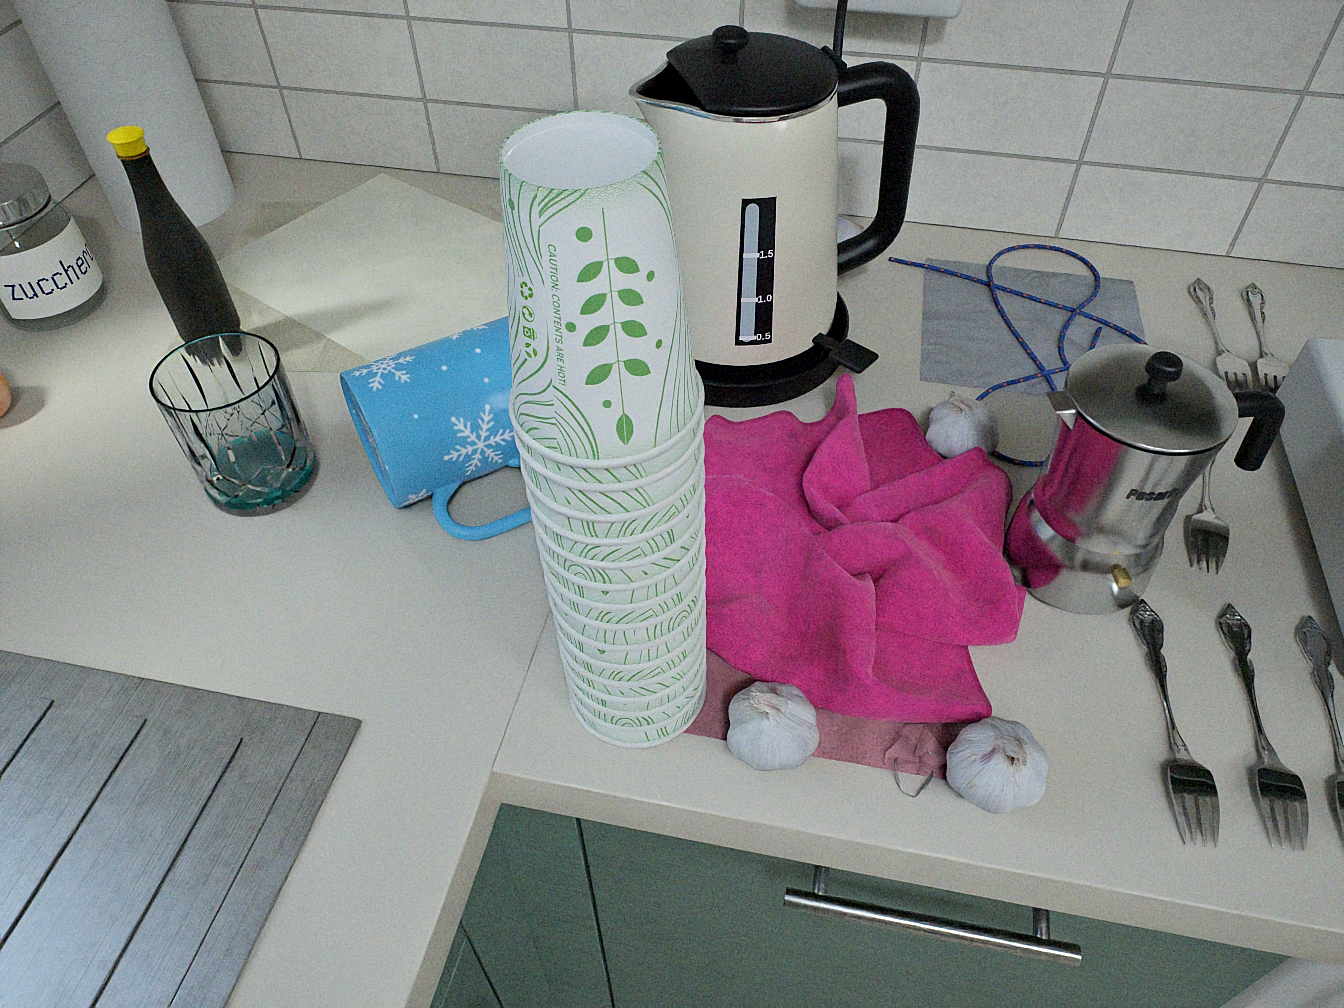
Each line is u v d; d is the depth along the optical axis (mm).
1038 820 509
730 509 619
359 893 484
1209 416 503
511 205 311
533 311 332
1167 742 540
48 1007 445
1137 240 871
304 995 452
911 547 588
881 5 731
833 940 707
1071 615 599
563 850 685
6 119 860
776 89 598
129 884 484
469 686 566
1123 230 867
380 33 873
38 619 599
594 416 354
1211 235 854
